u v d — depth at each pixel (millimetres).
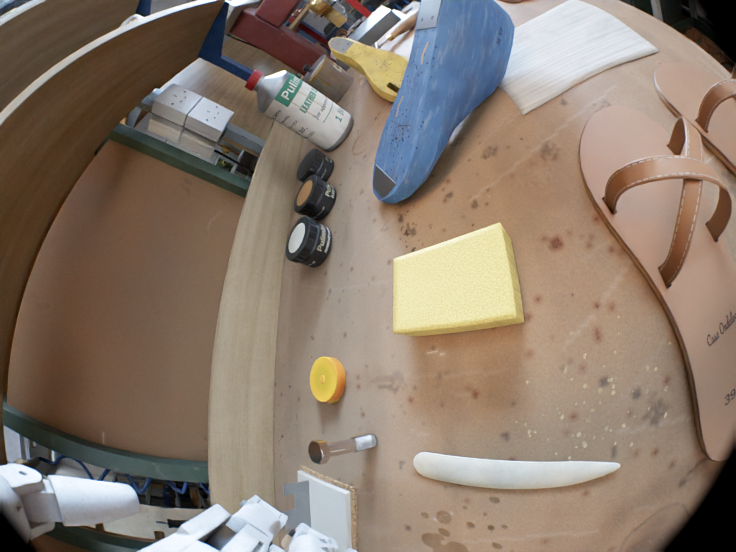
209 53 471
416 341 189
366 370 218
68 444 107
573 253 114
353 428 202
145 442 215
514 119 171
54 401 130
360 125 398
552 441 83
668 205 55
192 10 257
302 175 408
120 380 234
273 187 500
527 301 132
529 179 151
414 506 123
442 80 163
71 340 194
